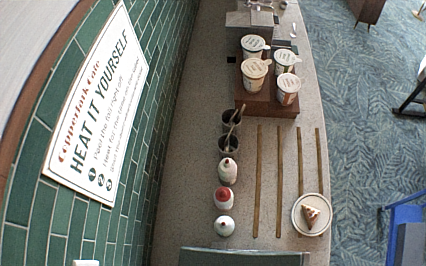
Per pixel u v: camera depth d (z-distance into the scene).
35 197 0.258
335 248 1.457
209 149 0.914
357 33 2.470
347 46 2.358
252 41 0.854
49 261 0.265
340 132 1.882
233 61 1.092
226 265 0.469
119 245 0.518
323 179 0.824
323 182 0.819
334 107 1.998
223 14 1.292
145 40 0.630
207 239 0.762
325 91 2.083
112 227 0.490
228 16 0.938
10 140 0.212
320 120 0.937
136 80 0.592
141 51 0.602
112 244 0.483
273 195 0.816
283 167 0.860
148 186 0.734
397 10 2.805
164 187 0.857
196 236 0.769
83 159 0.381
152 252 0.748
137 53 0.579
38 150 0.270
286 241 0.736
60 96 0.314
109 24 0.421
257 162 0.874
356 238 1.465
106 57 0.432
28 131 0.249
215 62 1.113
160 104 0.817
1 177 0.194
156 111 0.781
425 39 2.474
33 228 0.245
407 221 1.260
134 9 0.530
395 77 2.129
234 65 1.097
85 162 0.387
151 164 0.758
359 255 1.397
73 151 0.351
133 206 0.616
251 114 0.953
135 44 0.559
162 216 0.807
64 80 0.319
